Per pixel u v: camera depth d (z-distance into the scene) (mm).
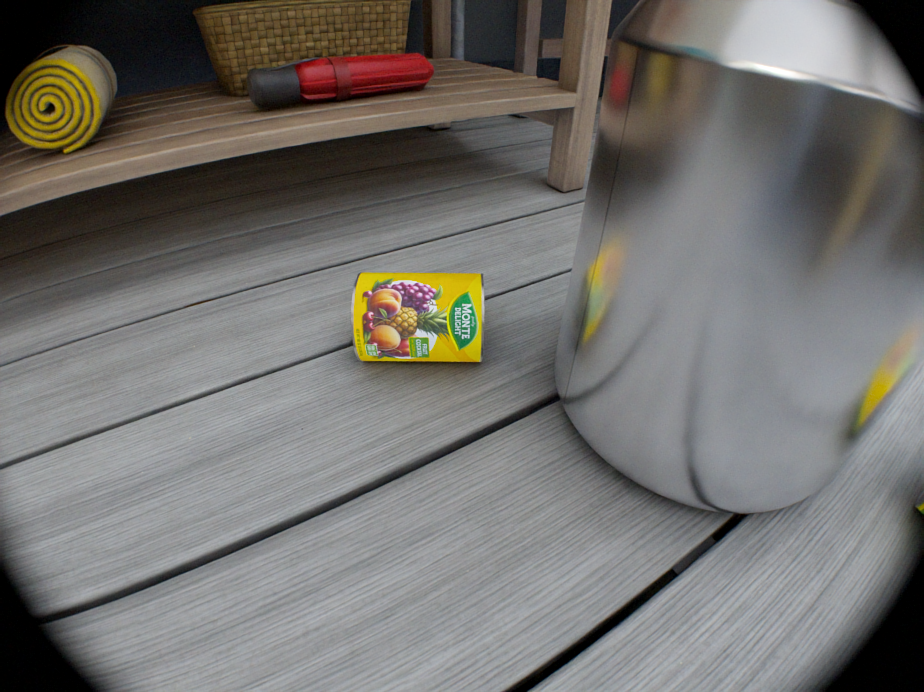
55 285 492
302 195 685
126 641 207
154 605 225
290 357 392
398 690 201
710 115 159
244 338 412
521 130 993
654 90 178
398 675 206
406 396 356
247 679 201
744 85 145
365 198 675
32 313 441
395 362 387
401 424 333
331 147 887
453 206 652
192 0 705
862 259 150
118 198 698
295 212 635
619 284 231
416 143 905
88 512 266
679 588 239
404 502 284
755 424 211
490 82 652
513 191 700
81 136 412
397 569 250
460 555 257
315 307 451
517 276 501
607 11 548
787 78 134
